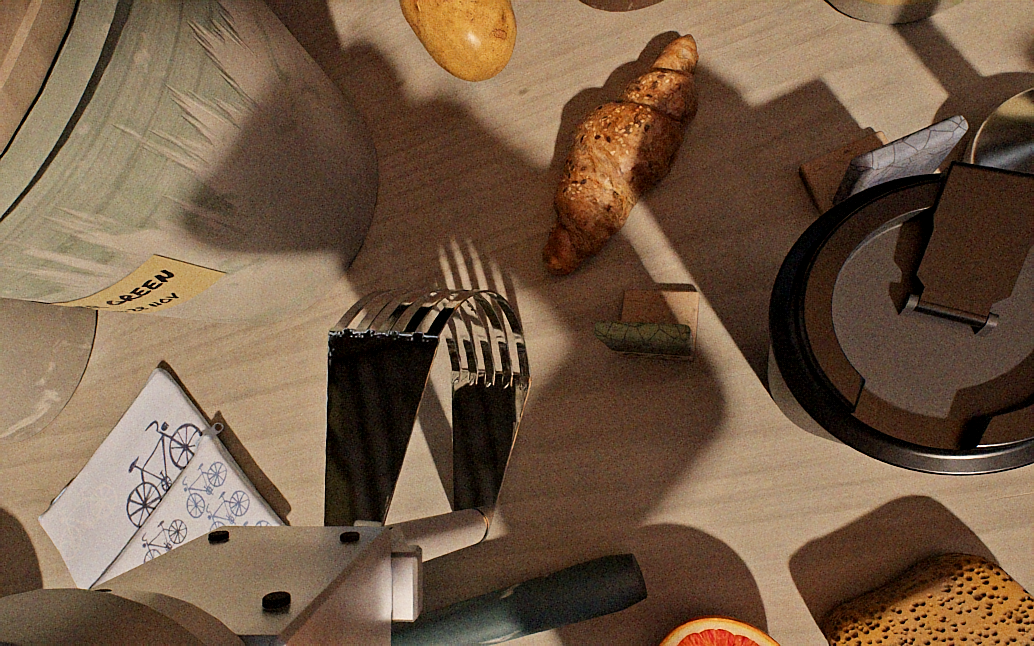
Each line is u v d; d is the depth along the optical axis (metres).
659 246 0.360
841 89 0.337
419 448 0.397
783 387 0.214
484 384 0.384
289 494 0.428
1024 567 0.275
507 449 0.372
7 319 0.457
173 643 0.093
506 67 0.420
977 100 0.312
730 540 0.321
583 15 0.404
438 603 0.375
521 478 0.368
